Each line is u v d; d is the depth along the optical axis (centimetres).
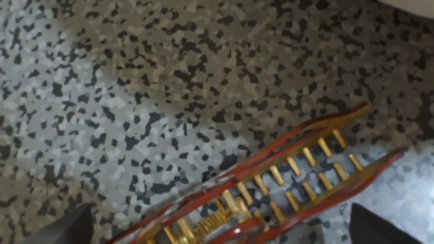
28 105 16.4
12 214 15.4
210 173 15.0
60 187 15.4
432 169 14.3
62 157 15.7
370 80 15.2
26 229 15.2
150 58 16.3
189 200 11.4
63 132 16.0
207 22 16.5
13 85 16.7
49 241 9.8
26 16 17.4
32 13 17.4
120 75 16.3
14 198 15.5
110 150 15.6
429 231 13.8
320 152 14.8
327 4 16.1
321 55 15.7
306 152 14.6
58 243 10.0
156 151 15.4
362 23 15.8
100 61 16.5
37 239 9.9
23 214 15.3
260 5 16.4
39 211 15.3
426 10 9.5
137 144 15.5
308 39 15.9
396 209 14.1
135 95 16.0
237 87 15.7
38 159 15.8
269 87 15.6
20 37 17.2
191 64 16.1
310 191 14.2
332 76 15.4
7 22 17.4
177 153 15.3
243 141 15.2
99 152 15.6
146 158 15.4
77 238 11.1
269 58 15.8
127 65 16.4
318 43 15.8
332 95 15.2
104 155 15.6
